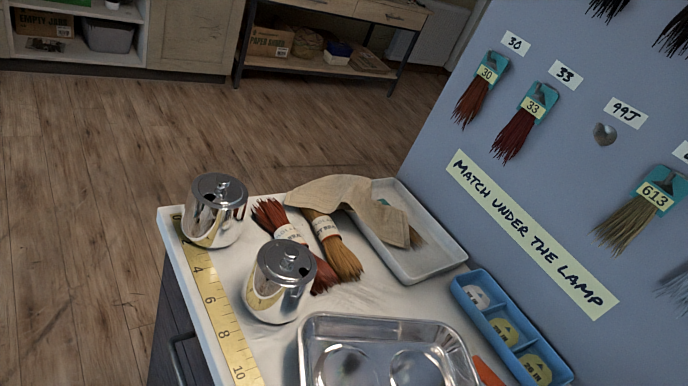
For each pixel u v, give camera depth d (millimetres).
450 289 689
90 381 1163
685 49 466
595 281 587
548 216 631
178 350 677
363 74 3225
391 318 549
